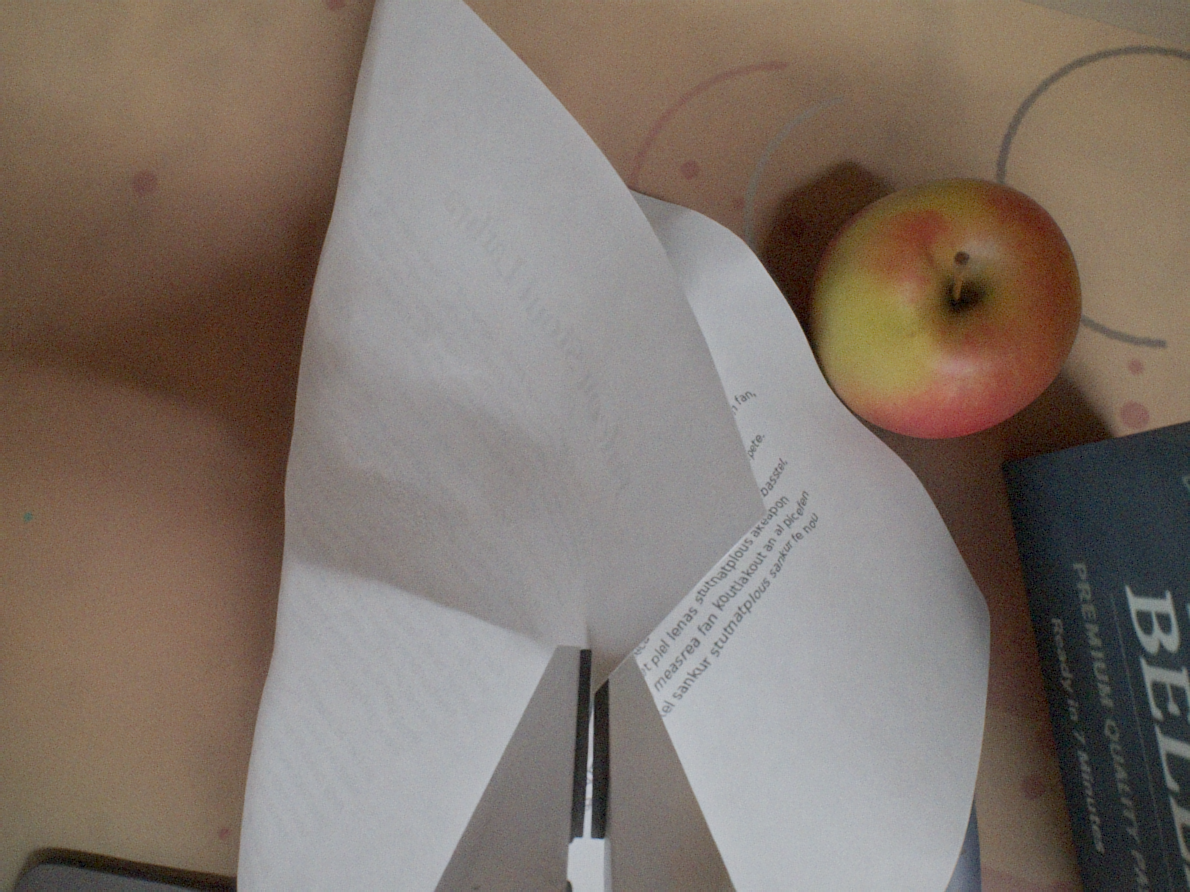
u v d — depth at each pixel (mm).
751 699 163
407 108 171
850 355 185
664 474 117
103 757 214
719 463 105
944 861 163
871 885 160
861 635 174
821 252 231
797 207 233
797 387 192
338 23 242
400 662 164
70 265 232
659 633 163
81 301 231
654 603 113
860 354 183
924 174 234
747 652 165
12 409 227
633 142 236
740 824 161
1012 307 175
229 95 239
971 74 238
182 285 231
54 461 225
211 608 219
